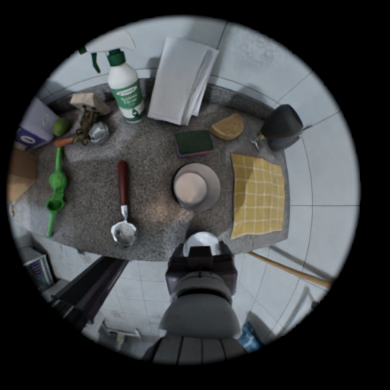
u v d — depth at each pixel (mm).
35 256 569
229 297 74
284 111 156
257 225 295
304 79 115
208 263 115
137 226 249
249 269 516
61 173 201
